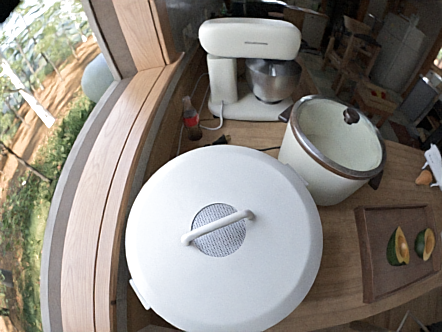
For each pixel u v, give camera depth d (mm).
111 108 427
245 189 281
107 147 340
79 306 215
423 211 492
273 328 391
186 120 502
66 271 237
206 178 289
